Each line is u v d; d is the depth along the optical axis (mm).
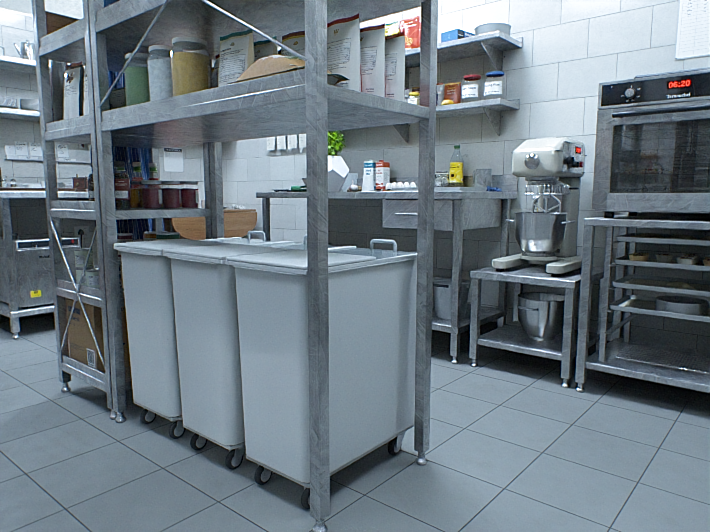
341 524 1450
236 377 1661
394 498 1575
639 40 2686
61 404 2279
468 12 3256
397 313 1694
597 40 2810
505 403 2296
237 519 1472
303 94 1277
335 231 4133
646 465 1770
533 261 2861
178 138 2173
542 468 1749
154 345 1897
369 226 3914
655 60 2650
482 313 3126
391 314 1669
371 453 1850
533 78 3044
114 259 2016
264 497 1579
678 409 2234
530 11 3017
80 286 2195
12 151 3697
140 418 2062
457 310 2780
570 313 2430
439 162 3487
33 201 3828
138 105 1767
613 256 2864
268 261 1448
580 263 2681
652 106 2147
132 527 1436
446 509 1520
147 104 1732
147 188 2221
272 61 1376
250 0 1581
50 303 3543
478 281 2714
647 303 2496
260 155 4605
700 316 2151
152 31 1882
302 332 1400
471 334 2766
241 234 4511
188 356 1762
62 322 2380
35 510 1513
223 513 1500
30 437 1968
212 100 1511
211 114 1526
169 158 4596
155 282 1841
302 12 1684
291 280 1397
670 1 2586
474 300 2735
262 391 1530
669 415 2173
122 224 2609
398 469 1742
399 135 3667
